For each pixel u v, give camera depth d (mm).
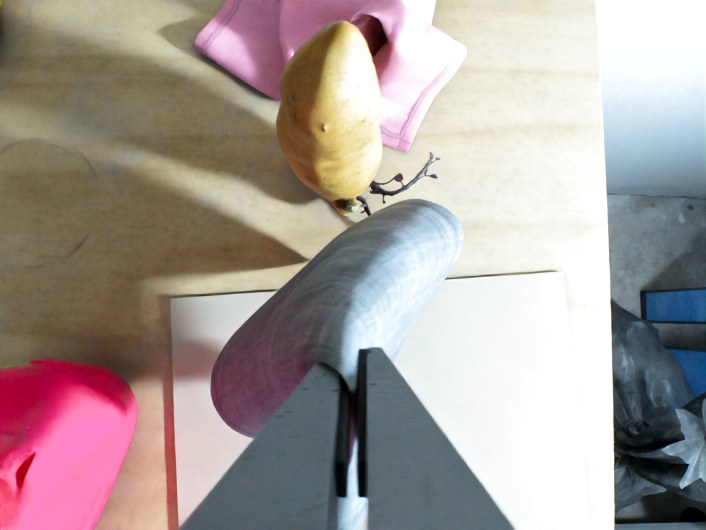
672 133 746
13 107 286
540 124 297
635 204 1130
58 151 283
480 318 279
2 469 157
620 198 1130
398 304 148
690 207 1135
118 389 240
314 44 168
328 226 284
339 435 90
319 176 231
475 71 300
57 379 201
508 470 269
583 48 305
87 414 203
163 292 276
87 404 206
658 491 715
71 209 280
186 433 264
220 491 74
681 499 1051
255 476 77
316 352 109
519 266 286
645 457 592
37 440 168
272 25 295
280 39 283
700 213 1134
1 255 275
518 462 269
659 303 1040
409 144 290
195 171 285
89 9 295
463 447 269
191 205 283
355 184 241
